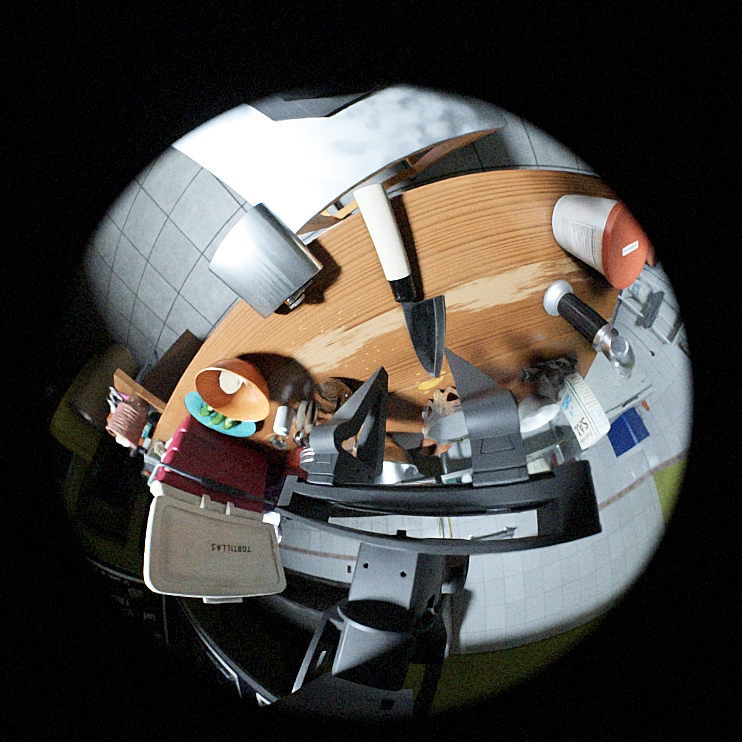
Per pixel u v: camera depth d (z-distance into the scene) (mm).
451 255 155
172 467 268
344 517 2120
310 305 203
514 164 298
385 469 527
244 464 479
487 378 76
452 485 61
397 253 142
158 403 625
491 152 287
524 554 1079
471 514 66
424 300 196
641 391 600
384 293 195
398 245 137
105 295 494
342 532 54
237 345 237
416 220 128
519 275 159
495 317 212
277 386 315
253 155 105
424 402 365
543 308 187
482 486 53
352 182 178
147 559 110
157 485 236
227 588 198
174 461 293
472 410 61
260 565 302
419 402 365
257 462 524
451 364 98
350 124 87
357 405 115
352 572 1740
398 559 55
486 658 516
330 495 82
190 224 496
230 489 379
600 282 104
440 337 241
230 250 116
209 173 300
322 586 1735
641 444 519
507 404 54
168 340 1095
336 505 106
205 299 919
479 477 54
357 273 176
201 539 232
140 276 583
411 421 422
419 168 354
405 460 384
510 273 159
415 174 414
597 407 225
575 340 220
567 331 209
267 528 402
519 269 152
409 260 164
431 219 126
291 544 2299
